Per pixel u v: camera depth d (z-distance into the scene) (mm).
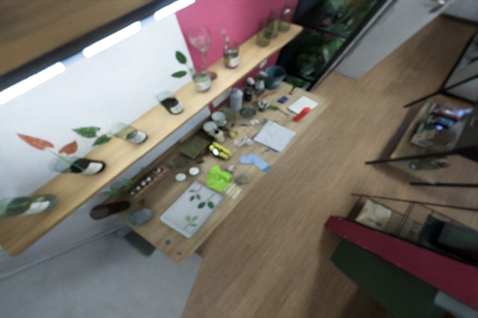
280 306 1299
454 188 1644
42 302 606
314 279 1365
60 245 763
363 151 1821
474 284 600
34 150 365
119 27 232
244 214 1578
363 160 1779
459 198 1605
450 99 2090
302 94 1066
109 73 365
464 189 1639
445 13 2734
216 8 452
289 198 1631
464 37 2569
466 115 1740
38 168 404
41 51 164
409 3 1380
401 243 895
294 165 1768
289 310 1289
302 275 1378
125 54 361
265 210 1589
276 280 1367
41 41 159
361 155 1802
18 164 362
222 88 571
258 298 1321
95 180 446
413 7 1387
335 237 1487
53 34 162
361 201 1608
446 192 1630
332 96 2140
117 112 458
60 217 409
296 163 1777
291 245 1467
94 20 177
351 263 1233
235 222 1551
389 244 940
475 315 749
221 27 518
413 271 764
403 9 1429
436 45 2505
